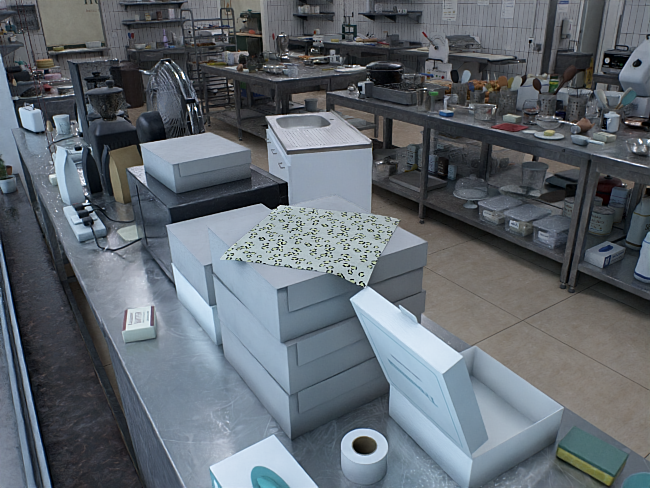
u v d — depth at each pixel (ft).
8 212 11.679
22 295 8.281
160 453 3.415
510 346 8.773
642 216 10.162
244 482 2.641
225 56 23.256
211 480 2.771
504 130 10.828
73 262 5.690
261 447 2.851
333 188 10.254
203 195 4.859
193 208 4.729
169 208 4.607
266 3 35.406
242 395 3.572
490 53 24.187
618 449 2.928
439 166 14.947
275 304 2.814
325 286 2.908
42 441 5.425
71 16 42.603
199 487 2.891
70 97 15.556
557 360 8.400
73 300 9.209
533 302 10.011
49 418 5.780
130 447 6.115
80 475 5.063
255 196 5.038
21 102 14.892
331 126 11.470
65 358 6.775
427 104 12.826
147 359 3.951
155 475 4.092
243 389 3.628
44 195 7.740
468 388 2.417
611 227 11.134
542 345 8.774
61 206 7.294
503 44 24.015
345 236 3.303
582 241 9.790
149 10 31.615
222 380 3.718
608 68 18.453
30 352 6.902
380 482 2.900
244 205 5.006
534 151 10.187
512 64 23.890
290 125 12.687
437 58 24.351
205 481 2.927
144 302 4.898
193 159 4.917
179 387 3.657
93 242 6.159
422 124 12.628
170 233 4.419
